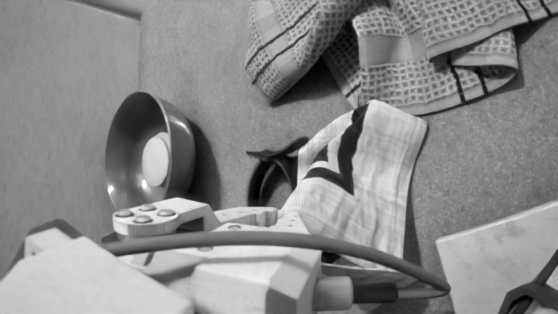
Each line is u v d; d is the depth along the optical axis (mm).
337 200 194
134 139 430
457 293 197
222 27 374
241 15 356
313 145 271
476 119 208
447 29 205
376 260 89
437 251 209
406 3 227
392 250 201
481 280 188
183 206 124
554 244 162
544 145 179
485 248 188
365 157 233
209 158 375
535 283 111
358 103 258
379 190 226
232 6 366
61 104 397
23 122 357
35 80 372
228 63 364
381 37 234
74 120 409
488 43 192
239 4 359
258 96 334
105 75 449
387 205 221
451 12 204
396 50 240
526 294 106
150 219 104
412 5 225
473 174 208
